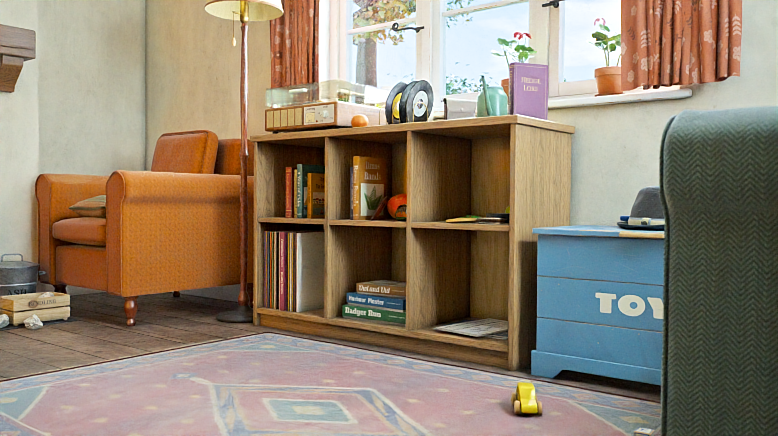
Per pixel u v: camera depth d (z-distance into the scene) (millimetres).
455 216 2606
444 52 3081
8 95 3183
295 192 2826
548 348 2086
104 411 1695
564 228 2068
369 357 2301
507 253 2595
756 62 2099
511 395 1768
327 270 2637
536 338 2110
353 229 2745
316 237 2855
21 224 3239
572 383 2012
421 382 1988
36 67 3278
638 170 2323
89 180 3302
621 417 1675
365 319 2585
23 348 2431
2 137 3167
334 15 3416
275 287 2856
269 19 3179
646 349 1905
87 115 3839
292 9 3230
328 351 2387
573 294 2034
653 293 1892
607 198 2390
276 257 2847
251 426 1591
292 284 2795
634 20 2267
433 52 3074
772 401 796
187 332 2746
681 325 857
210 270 3116
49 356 2311
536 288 2258
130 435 1525
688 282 851
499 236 2615
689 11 2156
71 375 2035
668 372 872
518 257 2160
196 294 3797
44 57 3652
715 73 2122
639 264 1914
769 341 797
